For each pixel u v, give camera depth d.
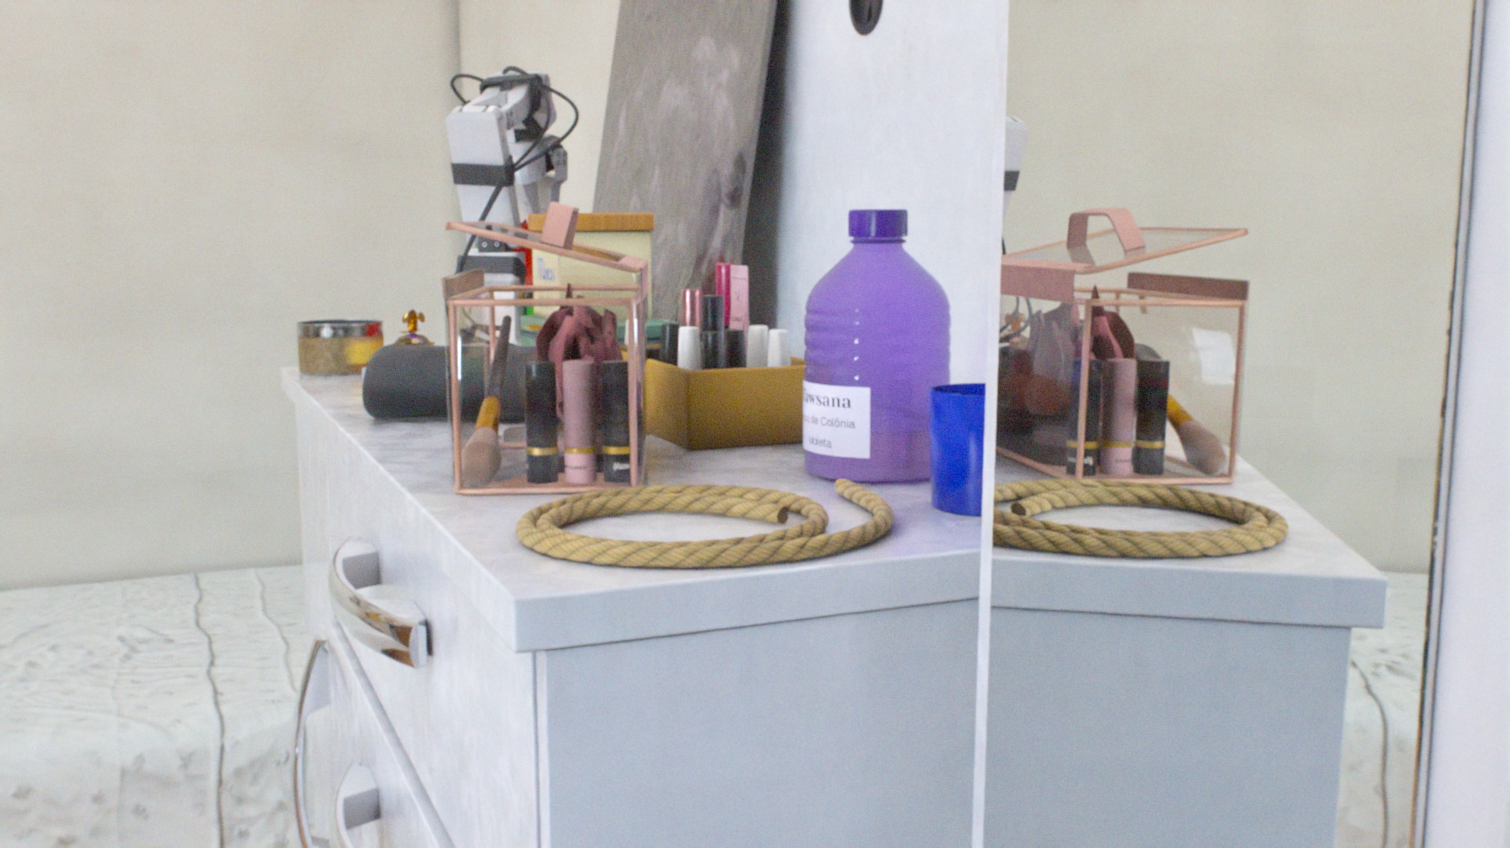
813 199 1.349
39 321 2.751
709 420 1.021
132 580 2.794
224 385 2.892
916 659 0.707
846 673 0.693
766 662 0.676
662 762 0.662
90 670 2.227
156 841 1.982
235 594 2.685
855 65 1.255
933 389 0.815
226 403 2.898
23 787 1.907
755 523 0.773
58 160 2.730
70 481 2.806
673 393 1.041
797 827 0.693
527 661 0.654
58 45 2.706
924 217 1.161
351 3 2.896
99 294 2.785
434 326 3.038
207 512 2.910
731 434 1.028
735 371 1.023
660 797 0.663
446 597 0.829
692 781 0.669
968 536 0.738
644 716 0.655
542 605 0.627
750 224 1.490
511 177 1.414
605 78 2.087
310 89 2.886
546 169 1.591
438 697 0.873
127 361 2.818
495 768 0.732
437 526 0.777
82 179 2.749
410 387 1.158
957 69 1.102
